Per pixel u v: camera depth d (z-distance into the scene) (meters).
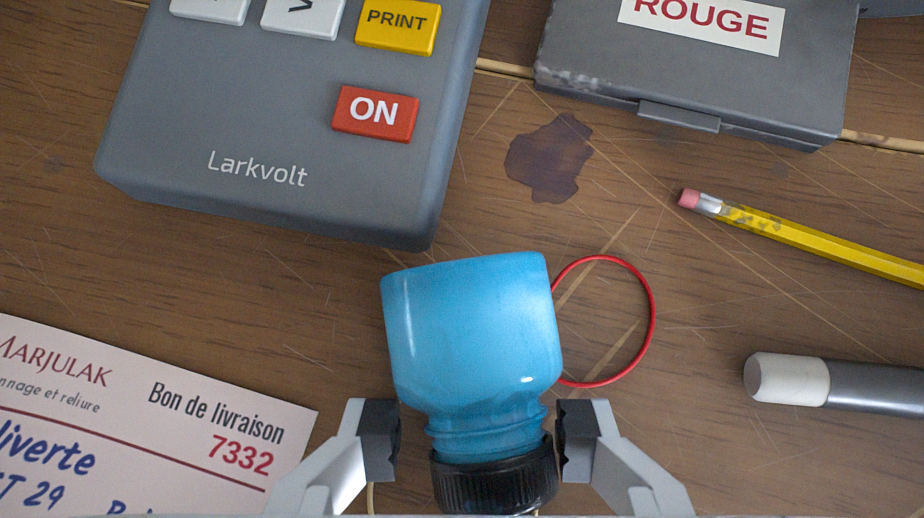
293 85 0.185
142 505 0.175
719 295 0.192
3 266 0.201
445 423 0.147
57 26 0.229
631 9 0.206
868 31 0.221
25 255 0.202
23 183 0.210
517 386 0.137
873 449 0.177
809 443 0.178
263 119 0.183
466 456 0.144
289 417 0.182
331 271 0.197
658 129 0.210
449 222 0.202
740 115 0.194
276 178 0.178
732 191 0.203
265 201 0.178
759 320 0.189
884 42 0.219
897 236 0.196
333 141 0.181
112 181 0.186
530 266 0.146
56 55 0.226
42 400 0.185
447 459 0.148
